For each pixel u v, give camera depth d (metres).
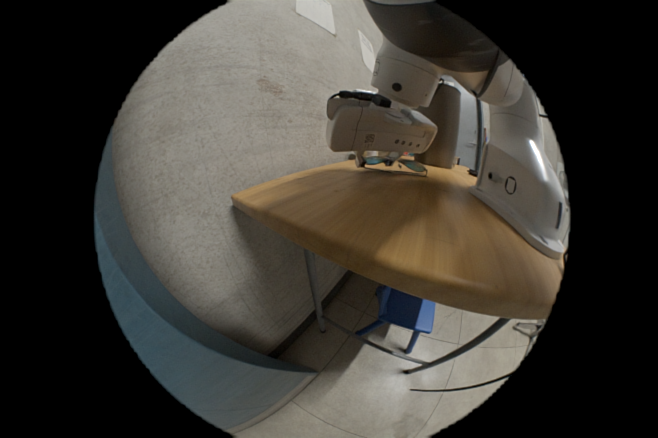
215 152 0.165
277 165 0.279
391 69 0.087
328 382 0.318
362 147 0.195
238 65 0.116
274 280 0.345
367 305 0.674
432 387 0.176
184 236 0.147
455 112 0.247
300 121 0.289
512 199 0.070
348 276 0.840
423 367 0.228
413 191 0.150
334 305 0.694
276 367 0.130
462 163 1.270
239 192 0.202
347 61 0.329
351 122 0.154
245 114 0.182
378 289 0.356
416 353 0.373
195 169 0.145
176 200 0.128
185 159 0.125
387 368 0.347
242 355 0.086
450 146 0.323
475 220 0.083
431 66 0.062
